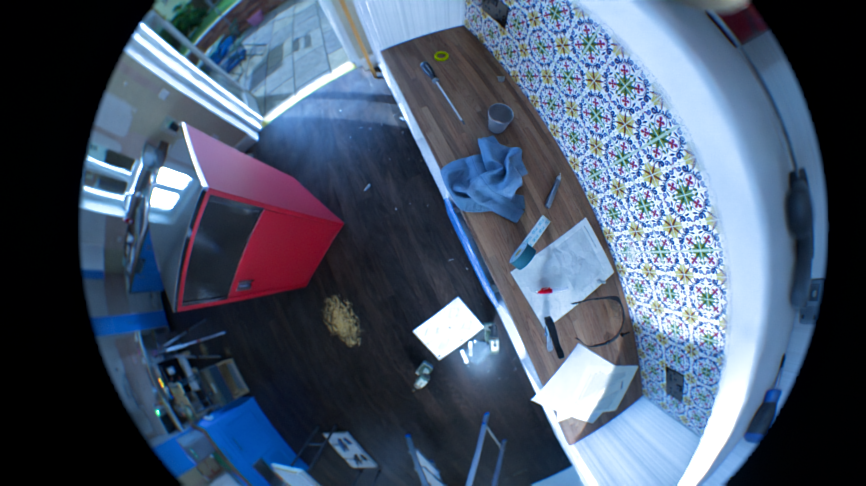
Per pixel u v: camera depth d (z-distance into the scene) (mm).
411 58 667
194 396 1140
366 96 1650
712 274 230
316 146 1608
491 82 650
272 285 1027
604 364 547
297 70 1729
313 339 1442
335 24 1122
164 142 682
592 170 528
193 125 885
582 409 528
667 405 361
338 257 1510
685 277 310
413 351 1435
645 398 498
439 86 634
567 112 505
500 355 1425
